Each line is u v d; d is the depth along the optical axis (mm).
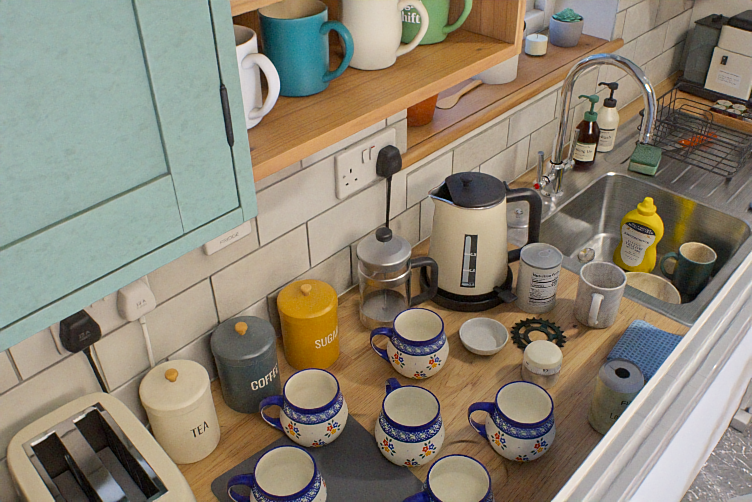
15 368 900
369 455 1054
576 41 1745
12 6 434
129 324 1006
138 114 532
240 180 629
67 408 893
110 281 569
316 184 1179
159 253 595
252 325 1099
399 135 1292
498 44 964
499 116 1543
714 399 938
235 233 1075
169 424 993
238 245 1103
